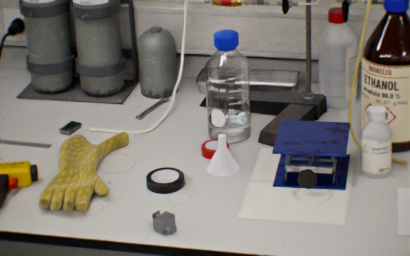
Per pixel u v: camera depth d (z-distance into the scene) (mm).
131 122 2377
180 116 2394
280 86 2437
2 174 2088
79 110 2453
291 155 2126
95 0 2401
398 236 1874
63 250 1962
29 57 2523
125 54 2566
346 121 2326
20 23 2604
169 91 2494
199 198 2038
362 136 2062
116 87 2506
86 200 2016
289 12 2439
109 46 2457
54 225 1970
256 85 2450
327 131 2105
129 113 2424
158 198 2046
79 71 2492
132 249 1904
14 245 1986
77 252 1956
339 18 2325
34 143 2299
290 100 2354
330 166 2036
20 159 2232
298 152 2026
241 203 2011
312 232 1901
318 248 1850
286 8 2211
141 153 2230
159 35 2451
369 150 2054
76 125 2349
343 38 2413
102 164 2192
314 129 2117
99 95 2503
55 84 2522
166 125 2353
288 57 2484
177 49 2549
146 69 2471
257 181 2088
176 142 2271
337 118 2343
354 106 2397
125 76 2633
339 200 2002
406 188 2029
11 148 2284
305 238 1883
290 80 2521
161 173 2114
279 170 2118
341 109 2386
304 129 2119
